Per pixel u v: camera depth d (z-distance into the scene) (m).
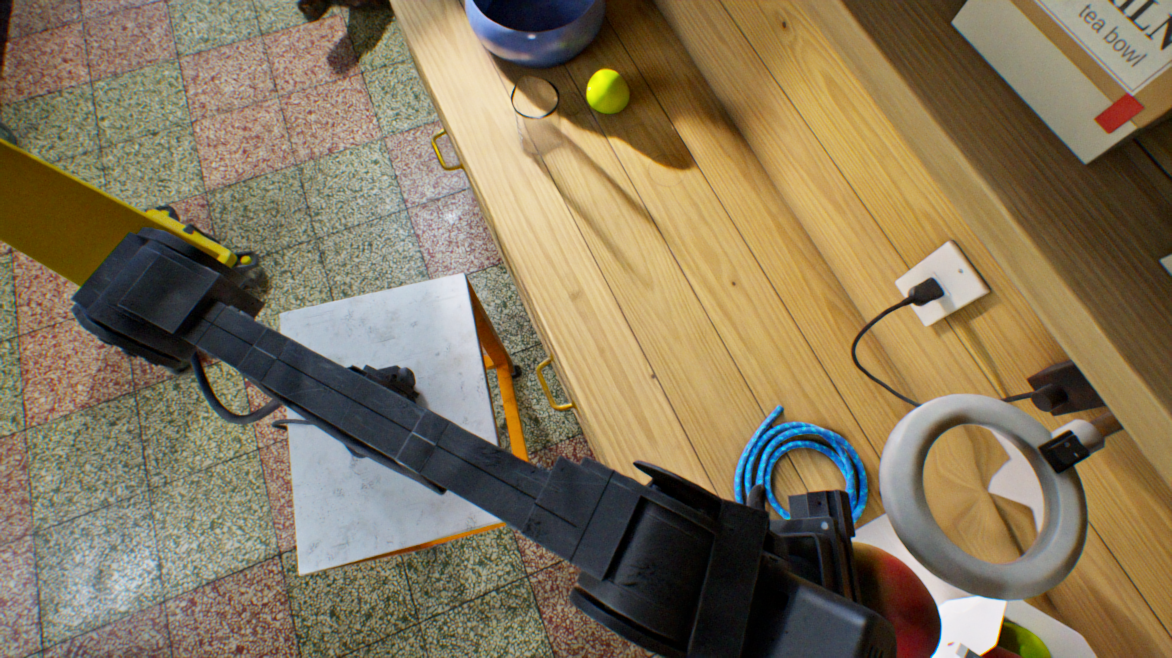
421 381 0.953
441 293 1.005
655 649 0.251
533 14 1.025
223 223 1.834
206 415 1.634
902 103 0.370
